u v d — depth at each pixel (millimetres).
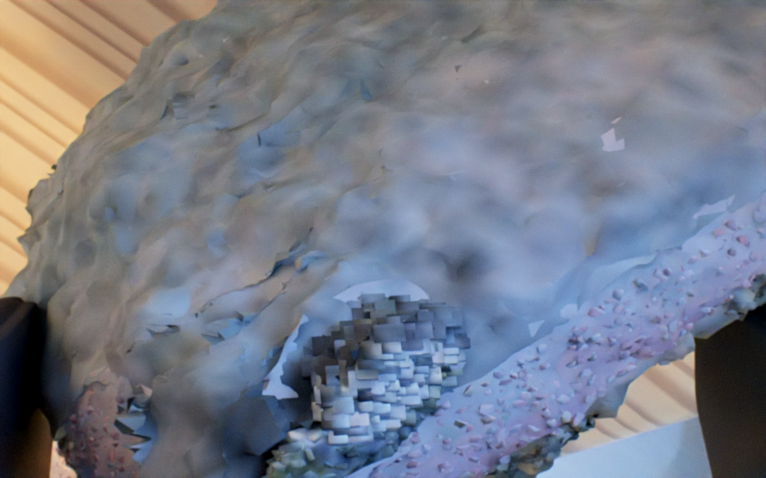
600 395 92
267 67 106
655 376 210
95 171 108
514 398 90
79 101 200
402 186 91
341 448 86
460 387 88
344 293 88
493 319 87
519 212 89
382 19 106
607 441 224
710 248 90
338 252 91
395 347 85
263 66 106
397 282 88
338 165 96
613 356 92
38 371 110
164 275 97
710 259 90
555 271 88
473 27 103
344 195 92
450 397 88
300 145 100
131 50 191
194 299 95
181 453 88
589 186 89
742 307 93
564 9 99
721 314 93
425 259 89
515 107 94
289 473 85
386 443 88
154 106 114
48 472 113
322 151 97
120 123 115
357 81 100
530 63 96
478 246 88
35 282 113
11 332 104
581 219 88
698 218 89
